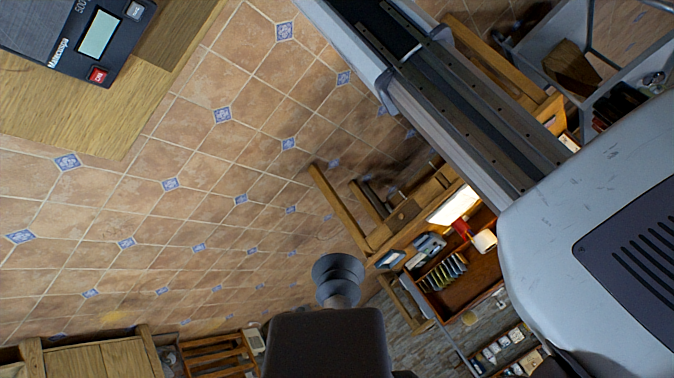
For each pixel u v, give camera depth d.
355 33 0.735
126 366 2.464
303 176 2.403
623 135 0.339
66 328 2.315
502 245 0.376
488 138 0.591
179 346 3.196
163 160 1.742
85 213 1.733
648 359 0.303
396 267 2.315
